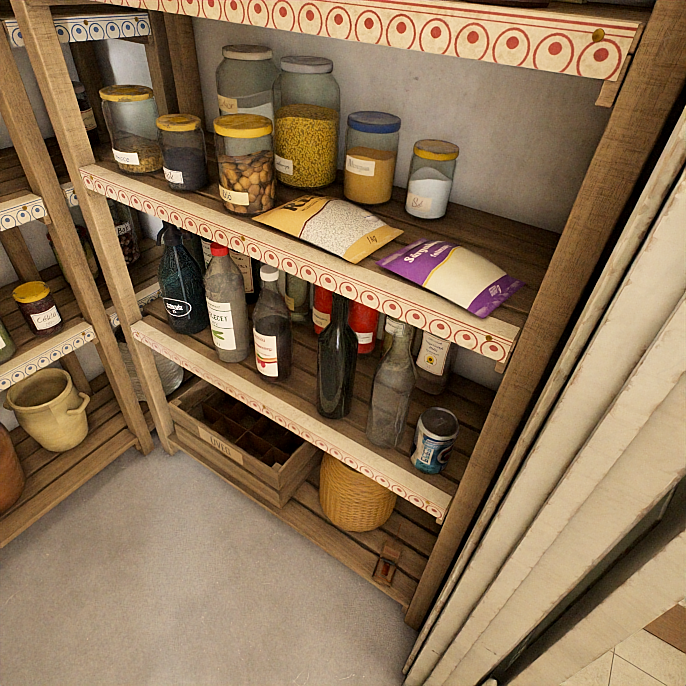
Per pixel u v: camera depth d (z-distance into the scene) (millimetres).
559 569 503
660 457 362
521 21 358
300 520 1198
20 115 791
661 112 340
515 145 708
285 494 1200
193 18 914
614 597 478
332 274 621
